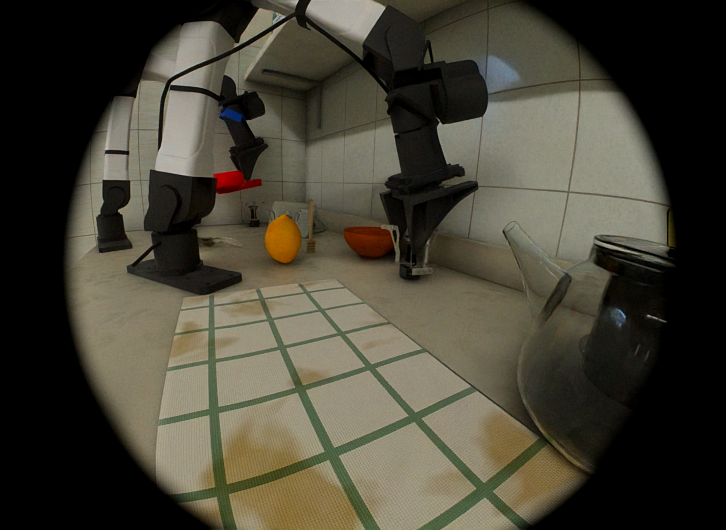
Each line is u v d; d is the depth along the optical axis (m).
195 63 0.285
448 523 0.098
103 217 0.518
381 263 0.506
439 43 0.462
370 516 0.101
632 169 0.269
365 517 0.101
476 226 0.461
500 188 0.416
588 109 0.297
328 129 0.836
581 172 0.319
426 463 0.128
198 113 0.304
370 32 0.279
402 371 0.201
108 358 0.184
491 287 0.403
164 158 0.308
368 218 0.718
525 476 0.118
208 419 0.143
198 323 0.248
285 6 0.281
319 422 0.151
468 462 0.128
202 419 0.142
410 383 0.188
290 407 0.161
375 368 0.203
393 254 0.583
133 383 0.165
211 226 0.849
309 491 0.111
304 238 0.713
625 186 0.280
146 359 0.192
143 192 0.729
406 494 0.112
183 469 0.110
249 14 0.319
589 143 0.305
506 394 0.181
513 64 0.364
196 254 0.375
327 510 0.103
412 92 0.302
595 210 0.313
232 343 0.223
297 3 0.272
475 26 0.398
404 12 0.450
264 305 0.299
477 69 0.307
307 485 0.114
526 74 0.352
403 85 0.319
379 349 0.227
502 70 0.380
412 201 0.319
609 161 0.290
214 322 0.253
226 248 0.564
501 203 0.419
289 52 0.627
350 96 0.717
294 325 0.260
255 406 0.159
